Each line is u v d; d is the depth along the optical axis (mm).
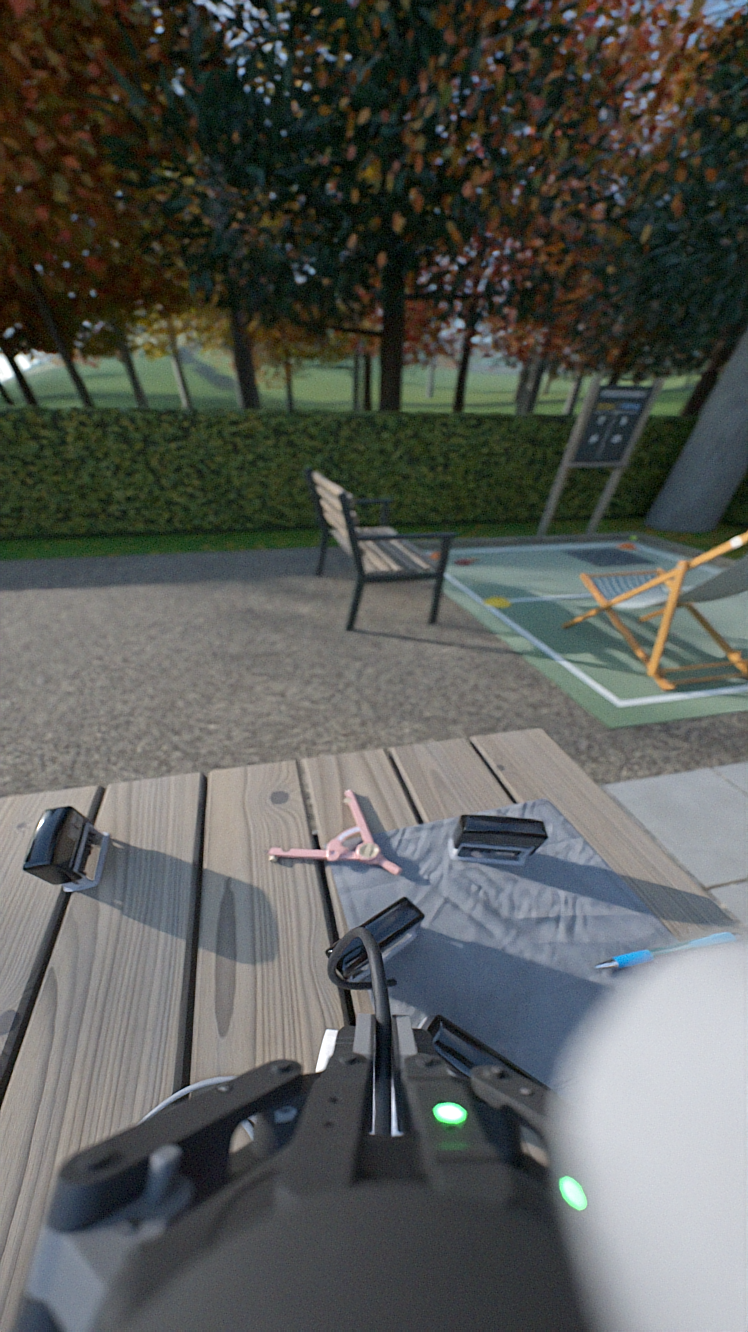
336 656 2159
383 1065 142
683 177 3728
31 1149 252
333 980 277
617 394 3259
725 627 2495
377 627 2462
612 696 1858
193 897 388
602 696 1858
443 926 364
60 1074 281
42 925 363
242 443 3771
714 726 1694
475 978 331
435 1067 115
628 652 2214
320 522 2907
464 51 3565
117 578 3155
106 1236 70
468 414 3940
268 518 4333
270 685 1920
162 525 4200
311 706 1784
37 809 469
